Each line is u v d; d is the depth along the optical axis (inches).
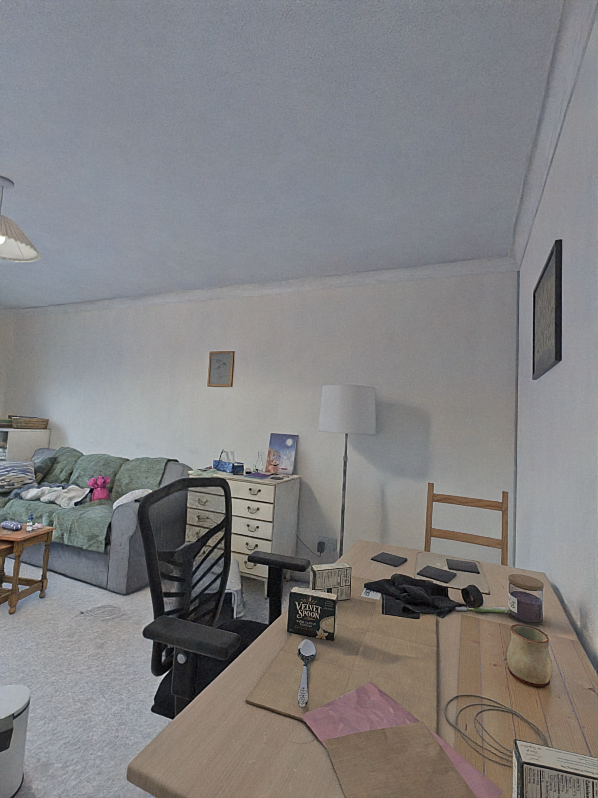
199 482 56.54
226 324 137.00
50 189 80.81
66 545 111.97
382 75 50.29
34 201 85.88
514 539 95.43
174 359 145.20
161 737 22.81
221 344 137.11
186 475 125.70
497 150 62.55
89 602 97.02
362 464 113.00
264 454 126.29
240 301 135.46
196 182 75.59
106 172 73.99
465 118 56.48
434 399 106.53
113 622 88.46
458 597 44.10
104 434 156.51
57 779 50.35
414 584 44.78
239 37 46.31
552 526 53.75
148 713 62.27
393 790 20.15
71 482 137.06
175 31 46.01
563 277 50.59
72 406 165.71
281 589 59.75
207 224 91.92
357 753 22.24
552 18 42.28
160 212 87.62
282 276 122.53
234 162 69.04
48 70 52.29
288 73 50.75
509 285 101.51
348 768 21.30
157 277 129.64
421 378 108.43
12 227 75.65
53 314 175.88
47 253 114.52
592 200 38.69
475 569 52.22
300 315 125.49
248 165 69.65
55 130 63.53
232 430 132.07
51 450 153.03
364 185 73.61
